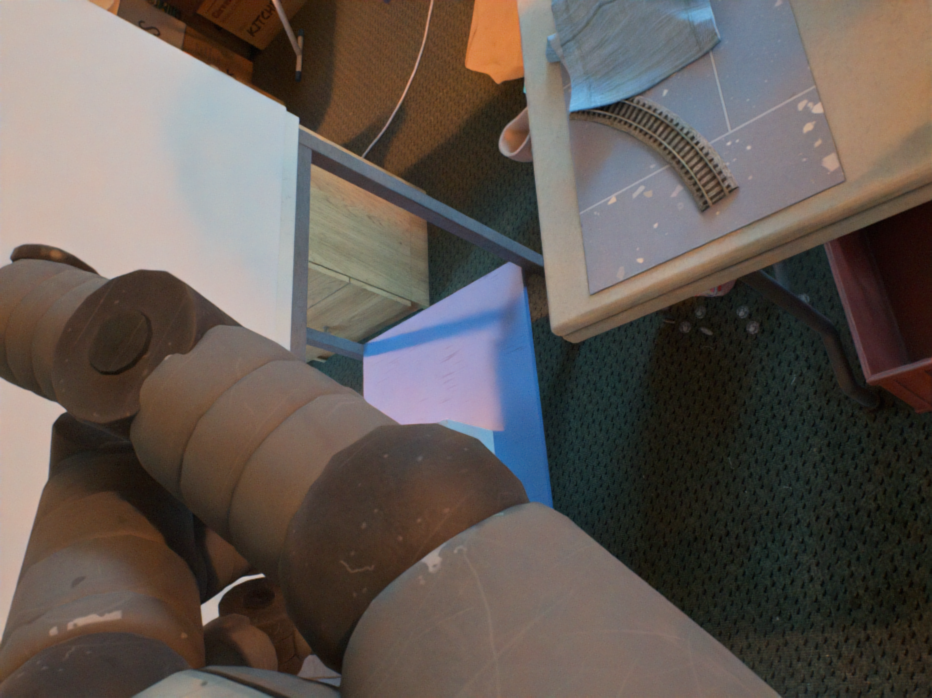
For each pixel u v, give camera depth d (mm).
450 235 2191
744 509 1345
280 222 1090
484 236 1483
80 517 73
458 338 1689
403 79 2629
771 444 1341
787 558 1269
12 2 897
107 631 59
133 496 77
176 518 79
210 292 952
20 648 58
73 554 67
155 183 951
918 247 1243
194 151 1015
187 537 79
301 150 1191
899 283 1249
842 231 628
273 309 1016
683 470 1452
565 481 1651
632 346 1617
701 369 1482
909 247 1253
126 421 69
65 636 58
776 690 1227
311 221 1944
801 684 1202
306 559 56
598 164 804
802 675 1205
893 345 1191
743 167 673
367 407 68
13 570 689
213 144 1043
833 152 615
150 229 922
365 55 2888
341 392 70
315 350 2362
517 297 1585
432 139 2395
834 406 1280
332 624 55
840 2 648
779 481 1313
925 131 567
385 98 2686
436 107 2428
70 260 88
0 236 788
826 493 1252
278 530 60
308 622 56
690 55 748
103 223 879
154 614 62
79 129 900
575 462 1645
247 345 71
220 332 72
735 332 1450
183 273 933
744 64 702
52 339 76
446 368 1691
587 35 849
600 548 57
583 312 766
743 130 683
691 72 745
